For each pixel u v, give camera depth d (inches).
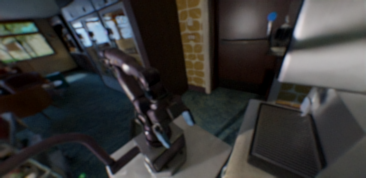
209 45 80.99
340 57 8.02
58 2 96.45
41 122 98.91
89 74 198.31
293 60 9.49
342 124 15.17
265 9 64.88
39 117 105.82
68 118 98.77
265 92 88.35
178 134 22.34
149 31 65.21
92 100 119.93
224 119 75.71
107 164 17.45
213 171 22.27
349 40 7.44
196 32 80.41
